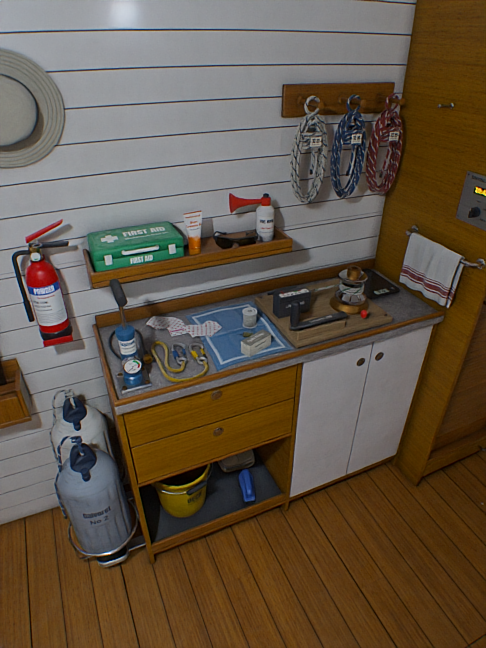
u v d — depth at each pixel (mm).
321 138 1423
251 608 1590
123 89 1219
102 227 1395
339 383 1618
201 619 1557
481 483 2045
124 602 1602
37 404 1626
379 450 1997
